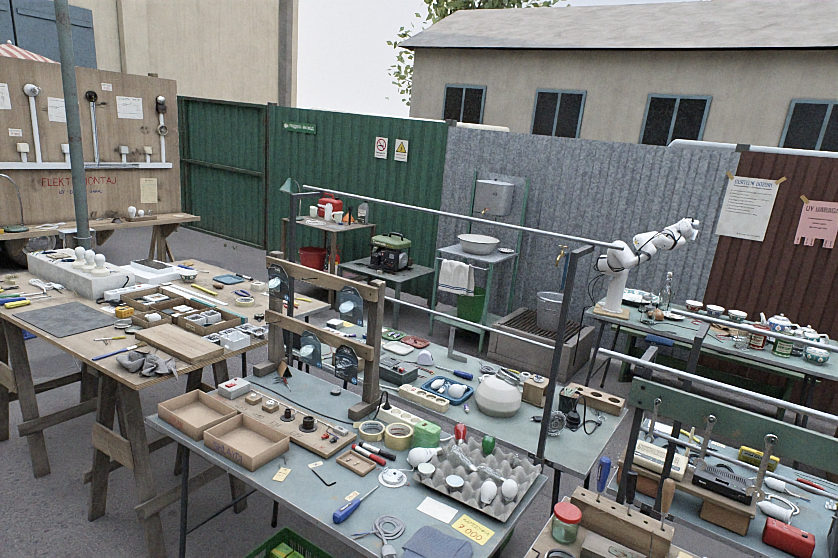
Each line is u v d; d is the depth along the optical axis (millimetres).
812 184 3725
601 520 1531
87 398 3202
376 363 1983
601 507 1534
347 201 5968
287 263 2085
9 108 3877
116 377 1938
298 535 2212
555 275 4826
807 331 3156
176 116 4873
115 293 2595
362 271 4941
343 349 1947
